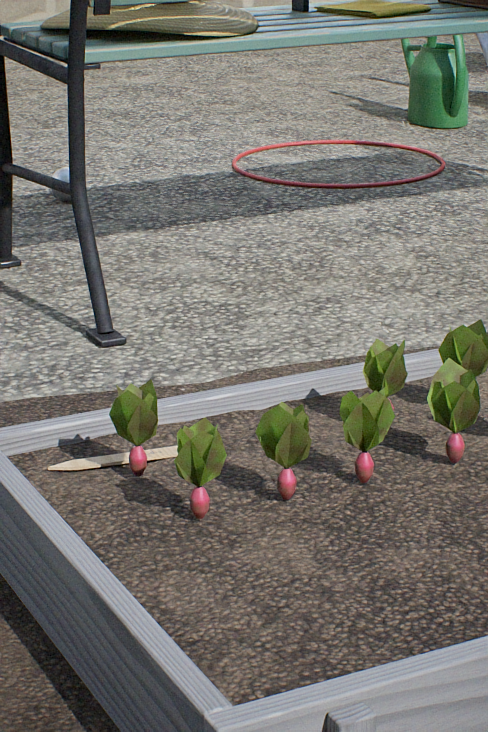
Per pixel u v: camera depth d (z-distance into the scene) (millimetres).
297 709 1206
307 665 1310
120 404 1645
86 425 1789
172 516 1594
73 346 2414
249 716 1194
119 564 1494
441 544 1526
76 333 2475
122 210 3253
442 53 4042
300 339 2438
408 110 4175
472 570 1473
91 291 2429
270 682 1285
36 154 3806
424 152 3770
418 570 1482
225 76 4937
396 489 1652
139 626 1329
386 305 2604
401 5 2856
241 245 2978
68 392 2220
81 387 2239
